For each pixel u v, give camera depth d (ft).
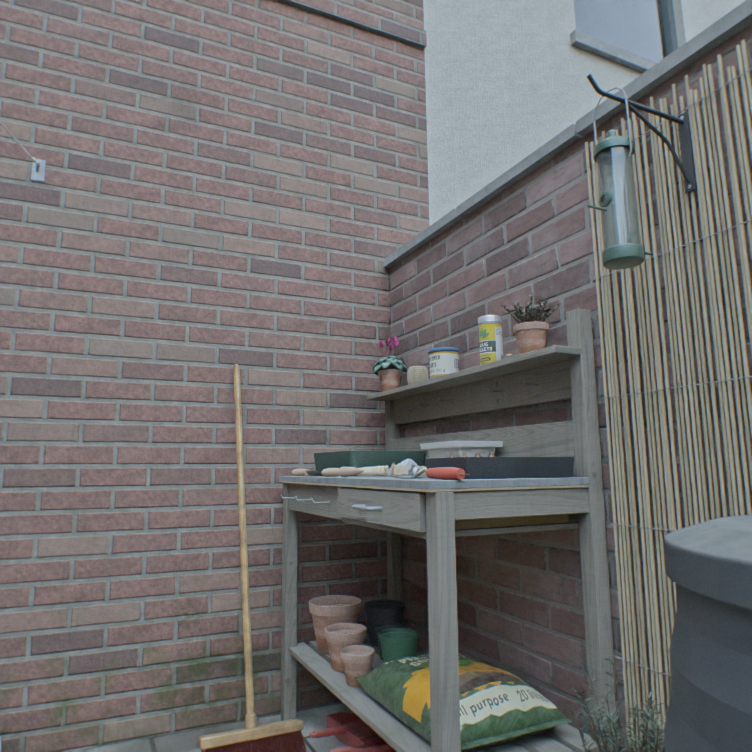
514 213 5.945
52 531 6.246
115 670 6.299
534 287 5.603
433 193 9.072
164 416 6.910
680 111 4.162
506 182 5.970
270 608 7.096
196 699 6.595
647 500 4.243
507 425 5.848
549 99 10.494
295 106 8.272
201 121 7.646
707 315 3.924
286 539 6.980
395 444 7.619
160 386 6.941
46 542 6.207
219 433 7.152
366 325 8.231
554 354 4.750
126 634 6.397
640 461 4.321
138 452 6.730
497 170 9.704
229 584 6.937
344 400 7.919
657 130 3.973
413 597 7.303
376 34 9.069
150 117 7.367
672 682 2.067
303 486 6.566
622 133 4.653
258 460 7.305
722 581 1.730
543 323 5.081
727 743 1.675
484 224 6.409
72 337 6.614
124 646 6.371
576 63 10.959
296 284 7.874
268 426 7.423
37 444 6.309
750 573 1.634
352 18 8.833
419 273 7.691
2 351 6.297
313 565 7.401
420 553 7.229
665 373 4.170
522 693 4.509
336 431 7.804
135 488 6.660
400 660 5.247
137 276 7.015
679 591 2.077
